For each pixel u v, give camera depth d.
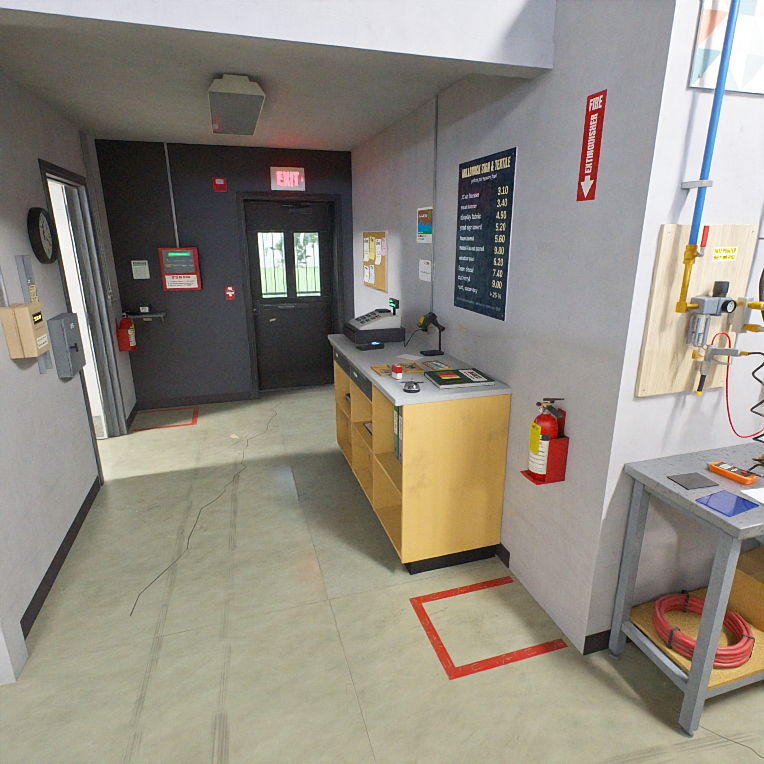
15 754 1.735
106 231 4.483
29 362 2.546
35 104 2.996
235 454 4.075
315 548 2.852
